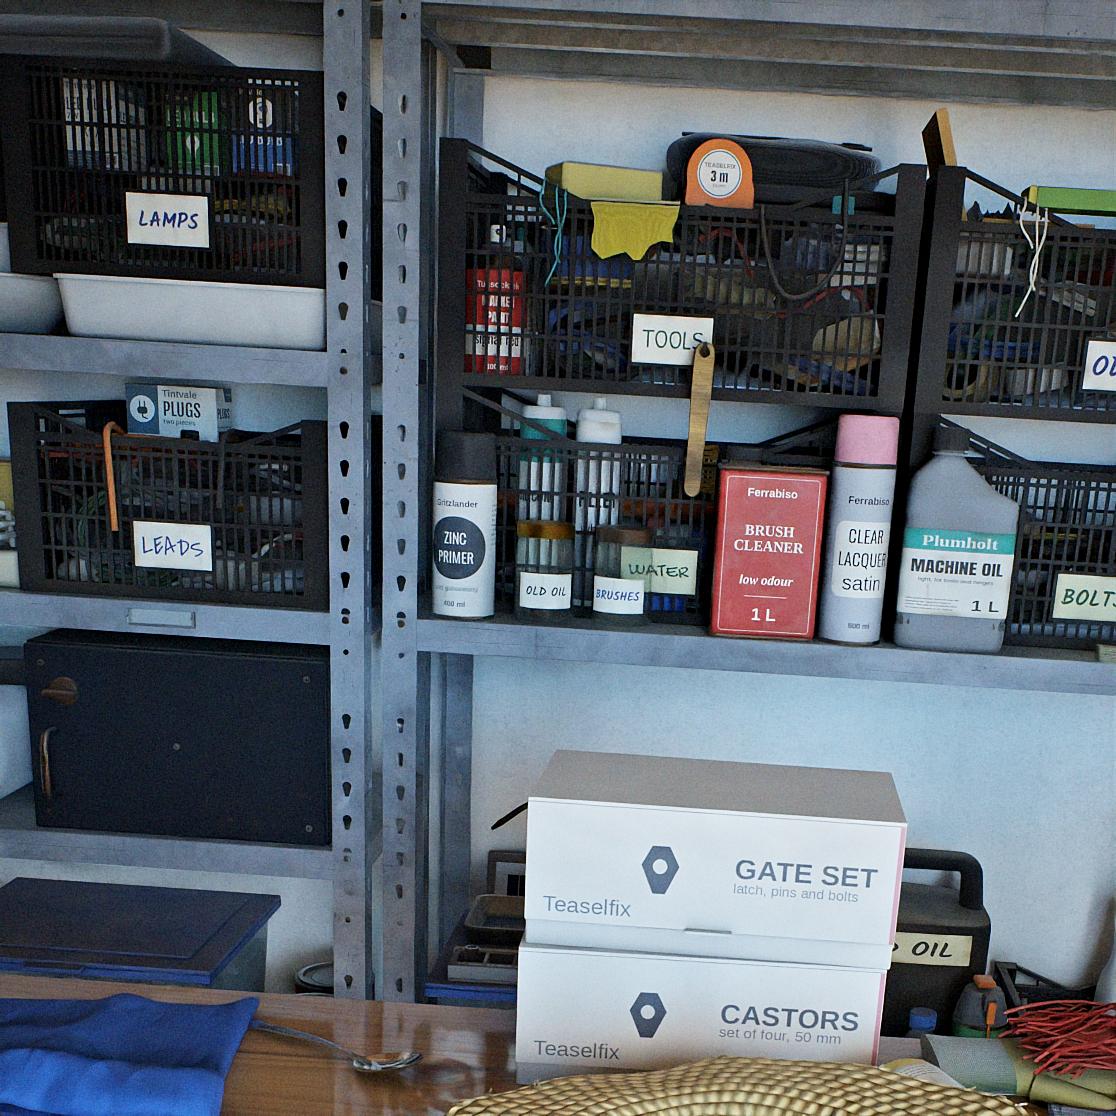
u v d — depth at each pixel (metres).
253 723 1.740
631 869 1.094
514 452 1.703
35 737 1.757
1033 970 2.199
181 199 1.596
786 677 2.085
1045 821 2.131
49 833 1.782
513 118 1.887
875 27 1.491
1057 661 1.668
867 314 1.643
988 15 1.480
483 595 1.692
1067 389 1.712
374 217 1.787
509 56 1.845
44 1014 1.209
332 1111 1.091
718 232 1.641
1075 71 1.704
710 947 1.112
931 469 1.636
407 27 1.504
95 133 1.629
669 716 2.109
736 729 2.110
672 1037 1.130
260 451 1.660
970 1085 1.164
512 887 2.169
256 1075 1.138
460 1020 1.256
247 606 1.701
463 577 1.676
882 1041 1.265
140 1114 1.032
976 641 1.674
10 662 1.811
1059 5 1.475
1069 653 1.718
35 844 1.787
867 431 1.612
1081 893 2.161
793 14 1.487
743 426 1.987
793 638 1.684
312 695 1.727
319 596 1.705
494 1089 1.139
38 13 1.842
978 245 1.637
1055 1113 1.129
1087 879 2.154
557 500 1.743
